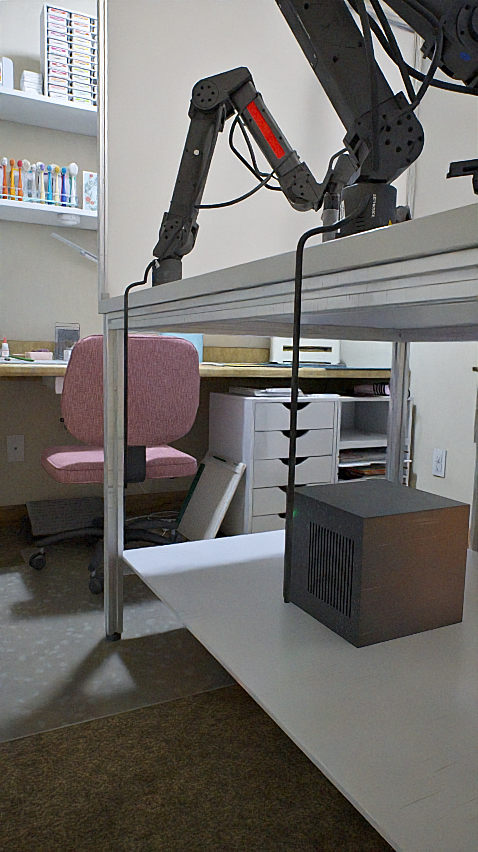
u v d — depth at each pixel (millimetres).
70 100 2372
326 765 801
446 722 902
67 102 2296
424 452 2679
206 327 1644
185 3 1558
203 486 2595
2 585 1983
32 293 2583
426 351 2649
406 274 574
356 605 1120
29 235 2550
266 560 1593
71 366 1830
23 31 2451
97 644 1601
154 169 1571
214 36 1603
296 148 1754
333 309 679
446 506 1195
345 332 1859
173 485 2980
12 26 2431
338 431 2536
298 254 648
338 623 1172
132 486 2885
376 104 591
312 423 2472
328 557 1194
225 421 2547
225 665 1060
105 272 1524
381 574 1128
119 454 1564
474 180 760
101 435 1893
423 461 2687
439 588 1204
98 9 1456
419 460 2709
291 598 1323
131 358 1864
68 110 2342
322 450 2510
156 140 1565
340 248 647
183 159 1181
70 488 2752
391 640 1159
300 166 1151
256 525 2408
